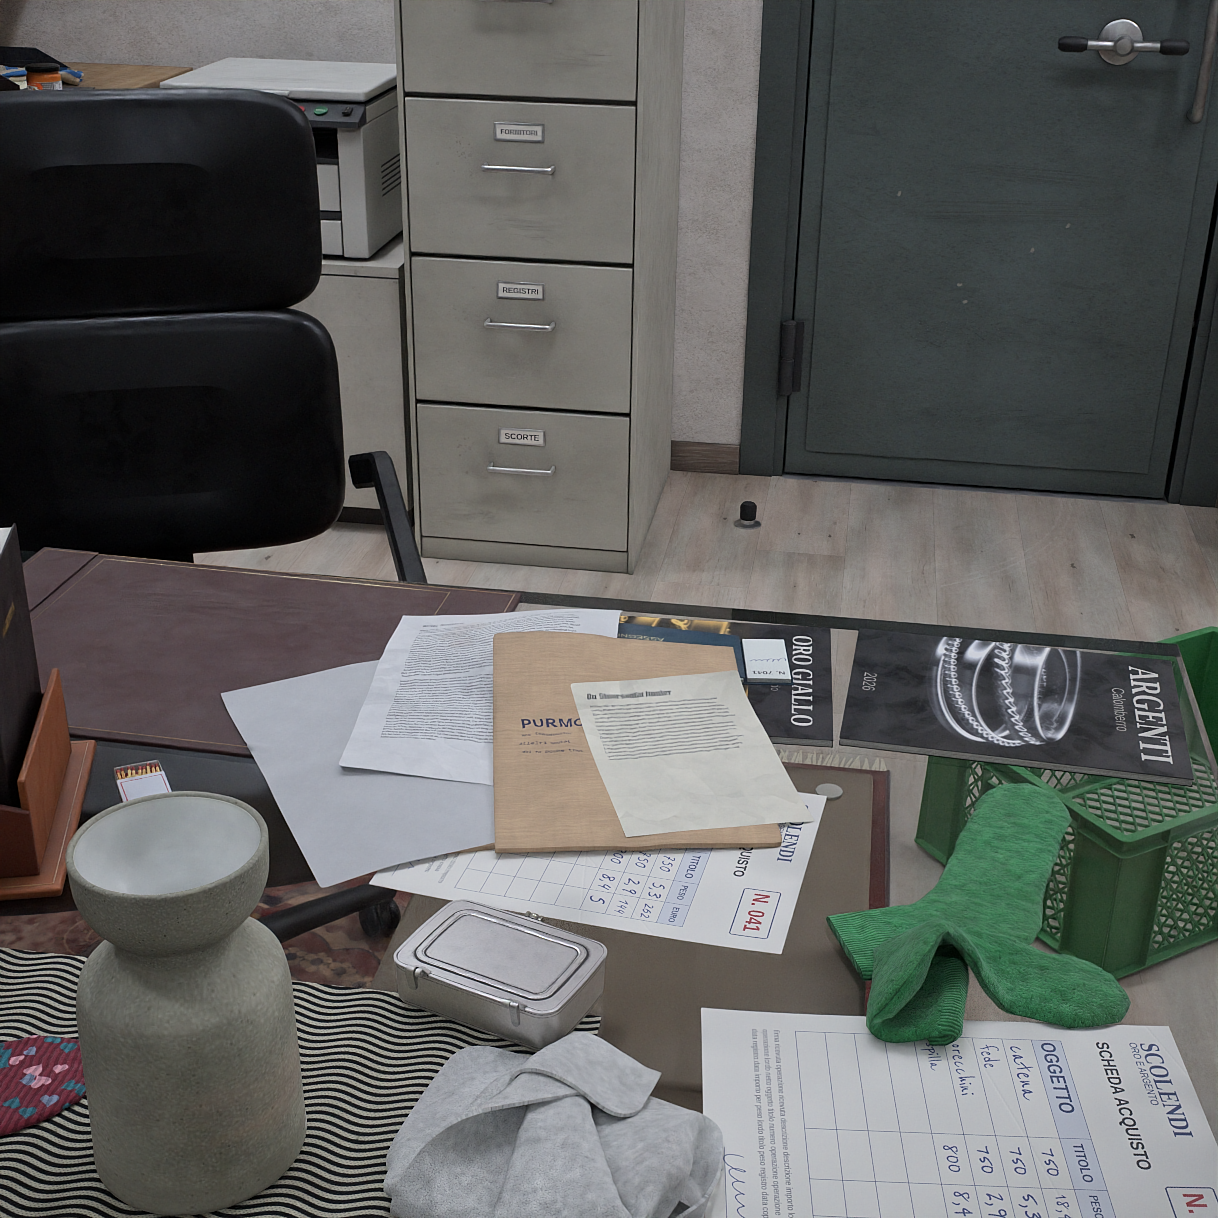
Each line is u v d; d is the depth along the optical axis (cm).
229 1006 87.6
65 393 205.3
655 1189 88.4
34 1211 91.5
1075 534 374.8
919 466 398.4
